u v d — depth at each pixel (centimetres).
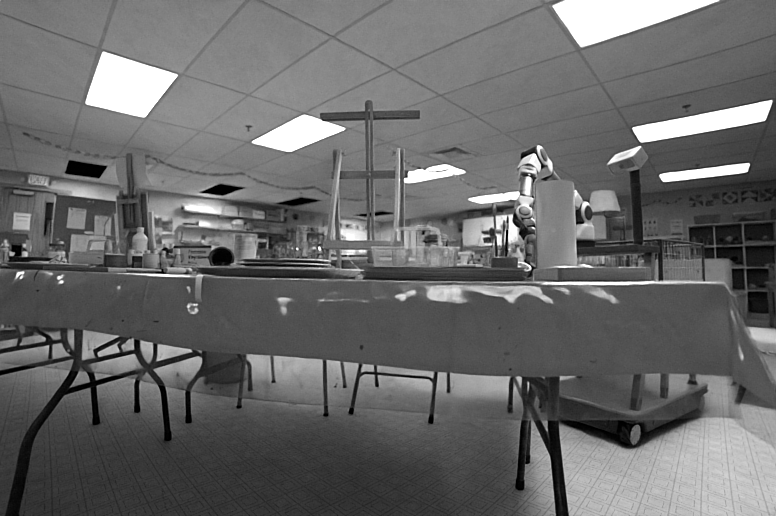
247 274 79.0
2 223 543.6
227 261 165.4
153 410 176.4
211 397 203.7
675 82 278.5
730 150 426.6
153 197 721.1
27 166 530.6
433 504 110.2
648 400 156.3
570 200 104.6
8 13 205.3
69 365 244.0
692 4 193.6
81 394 189.5
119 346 125.7
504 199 802.7
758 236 561.9
